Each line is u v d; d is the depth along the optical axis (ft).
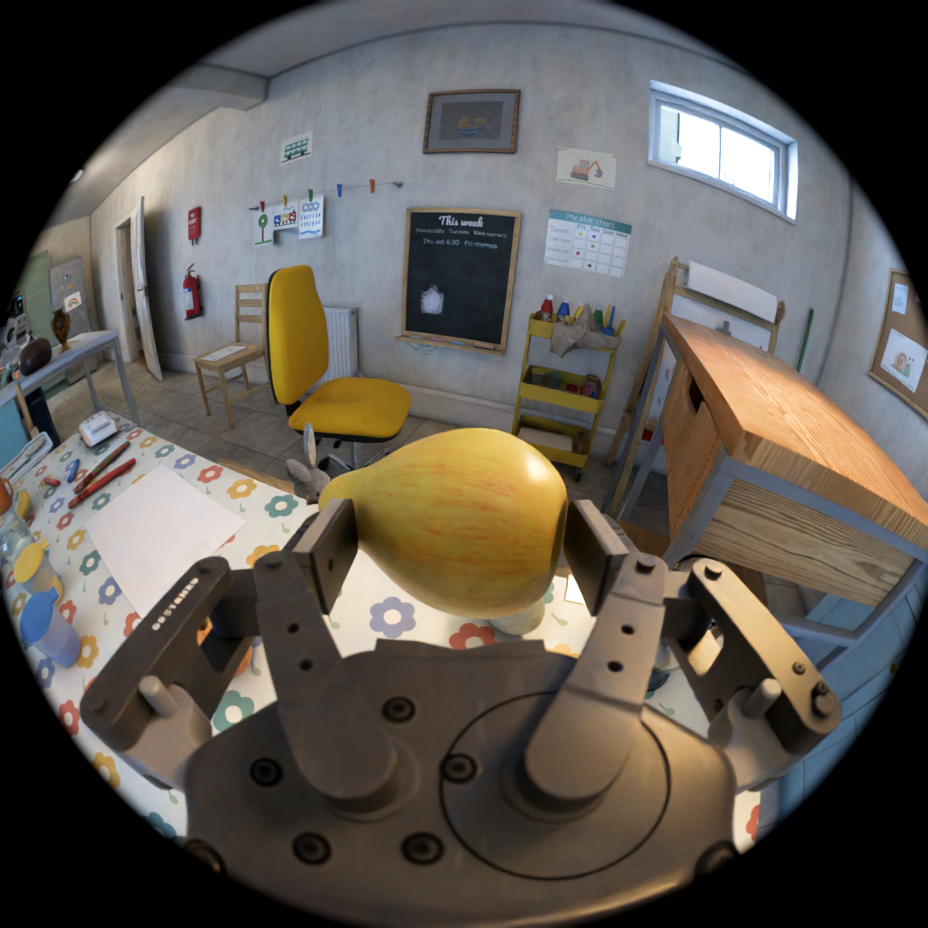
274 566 0.241
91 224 7.236
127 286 9.054
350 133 4.588
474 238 5.330
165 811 0.332
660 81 2.617
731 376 1.406
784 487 0.888
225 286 7.286
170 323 8.654
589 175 4.181
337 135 4.642
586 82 3.112
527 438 6.251
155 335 9.234
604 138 3.704
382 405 4.285
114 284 8.635
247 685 0.810
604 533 0.309
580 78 3.090
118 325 9.881
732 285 3.351
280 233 6.147
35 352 2.423
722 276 3.373
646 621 0.172
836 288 3.260
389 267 6.059
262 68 3.157
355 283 6.416
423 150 4.553
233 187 5.639
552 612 1.187
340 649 0.994
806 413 1.195
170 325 8.701
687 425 1.532
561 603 1.222
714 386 1.237
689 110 3.007
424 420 7.451
